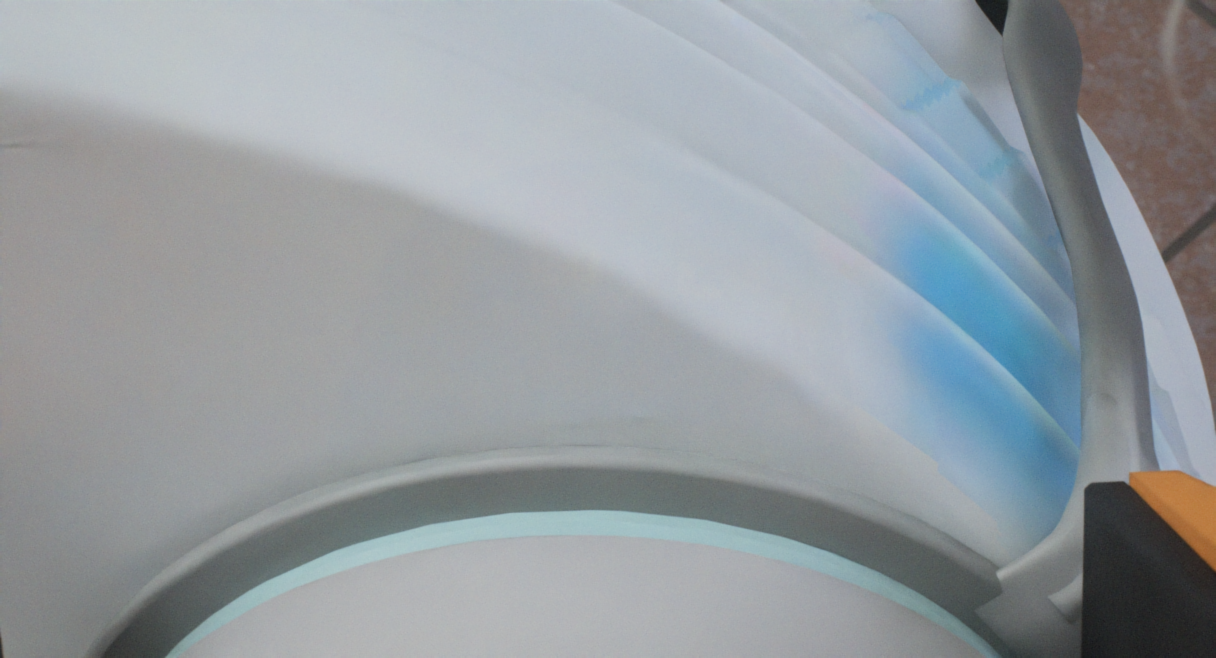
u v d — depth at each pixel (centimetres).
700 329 10.1
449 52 10.3
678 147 10.7
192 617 10.6
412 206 9.8
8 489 10.5
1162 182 123.2
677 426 10.4
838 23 13.5
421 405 10.3
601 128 10.4
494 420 10.4
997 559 10.7
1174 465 13.9
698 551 9.9
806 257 10.8
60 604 10.9
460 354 10.2
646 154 10.5
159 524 10.7
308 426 10.4
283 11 10.0
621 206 10.2
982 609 10.6
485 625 9.3
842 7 13.7
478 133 10.0
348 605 9.8
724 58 11.9
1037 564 10.5
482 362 10.2
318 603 9.9
